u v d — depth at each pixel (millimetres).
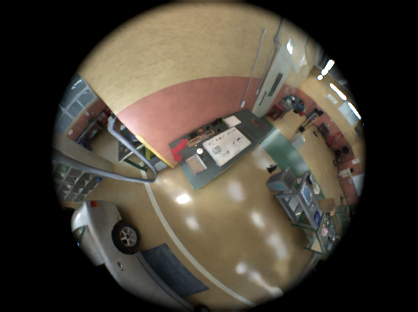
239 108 1423
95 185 1236
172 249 961
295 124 2841
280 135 2330
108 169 1460
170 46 251
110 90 236
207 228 1225
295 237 887
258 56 548
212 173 917
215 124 1219
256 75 856
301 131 2421
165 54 286
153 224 1168
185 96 692
